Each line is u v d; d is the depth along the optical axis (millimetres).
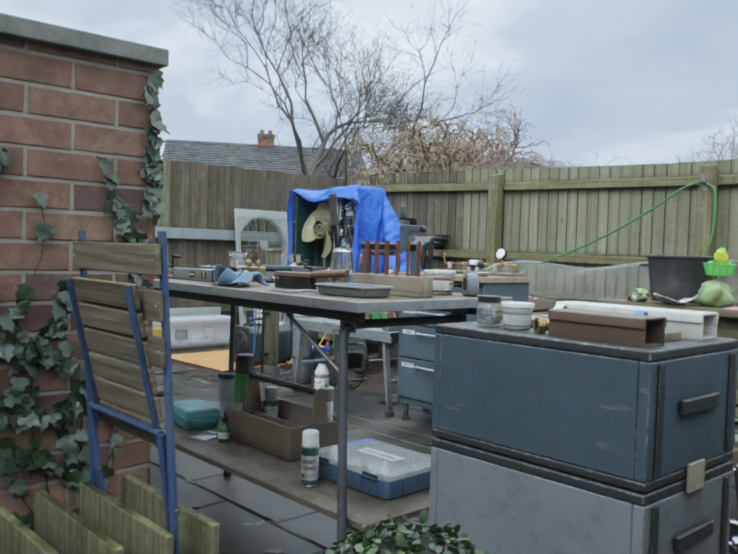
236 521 2702
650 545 1424
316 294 2024
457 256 7563
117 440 1972
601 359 1467
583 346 1496
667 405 1446
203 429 2800
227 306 7896
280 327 6278
